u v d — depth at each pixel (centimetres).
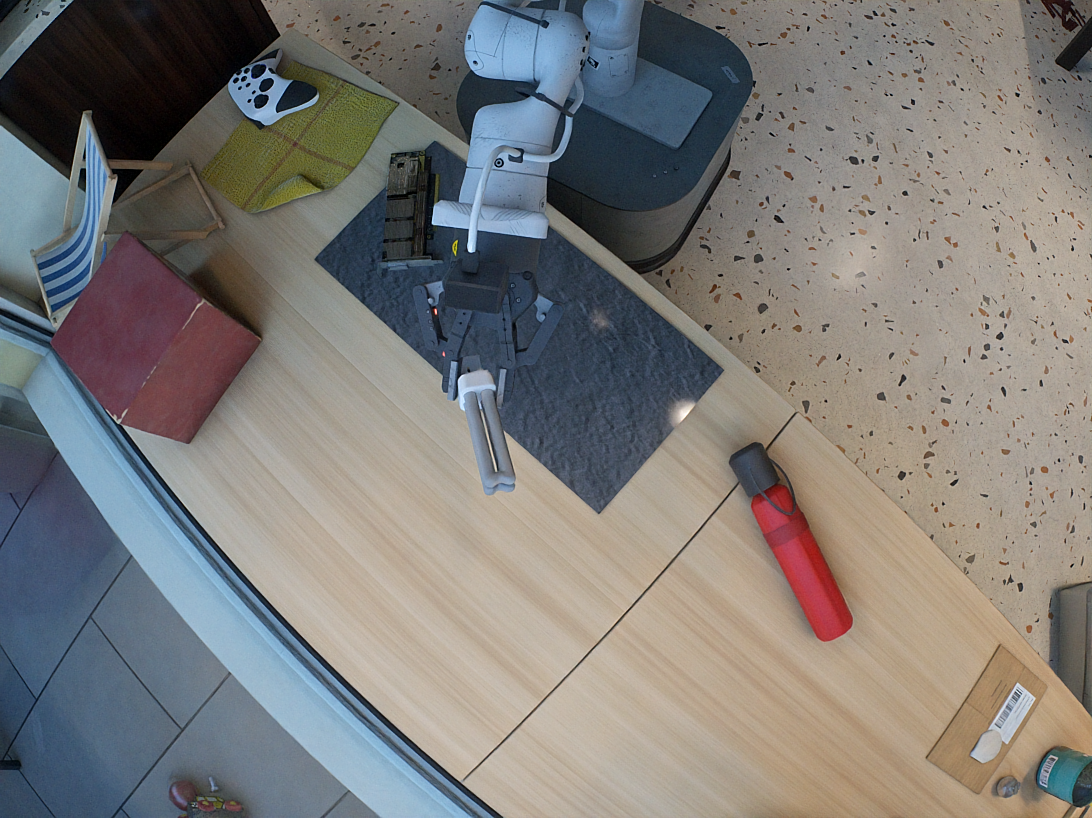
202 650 134.8
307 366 85.8
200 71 97.7
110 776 130.5
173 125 102.0
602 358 84.1
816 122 147.4
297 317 86.8
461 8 156.3
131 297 70.4
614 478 81.9
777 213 144.1
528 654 79.5
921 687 76.3
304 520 82.9
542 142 56.4
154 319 69.8
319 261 87.6
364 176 89.5
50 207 80.4
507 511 82.1
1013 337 137.8
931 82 148.8
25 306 84.0
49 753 131.5
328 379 85.4
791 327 140.1
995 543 131.1
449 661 79.7
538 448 82.8
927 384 137.1
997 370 136.8
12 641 136.4
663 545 80.7
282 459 84.1
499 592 80.7
